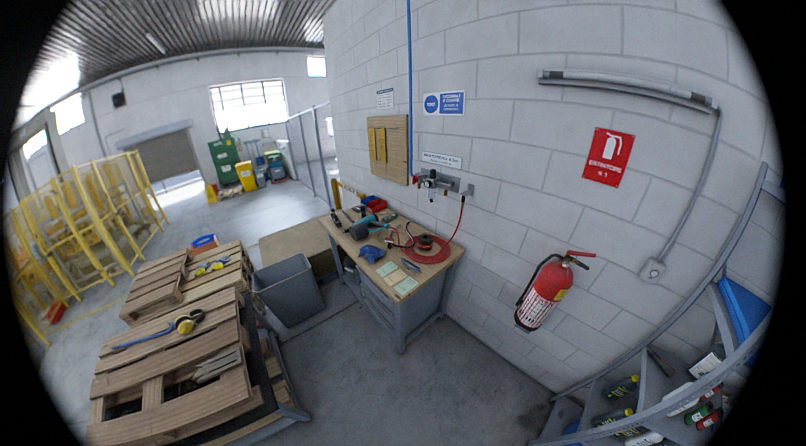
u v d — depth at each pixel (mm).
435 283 1279
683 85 187
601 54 364
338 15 1331
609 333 577
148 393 346
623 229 494
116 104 2611
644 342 394
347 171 2262
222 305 907
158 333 613
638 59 275
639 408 214
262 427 682
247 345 789
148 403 307
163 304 964
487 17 592
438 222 1343
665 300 362
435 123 1064
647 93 291
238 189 4969
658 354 317
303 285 1447
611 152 466
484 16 599
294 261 1590
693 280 264
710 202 202
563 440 426
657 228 384
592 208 580
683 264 303
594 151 514
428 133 1133
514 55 600
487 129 839
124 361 391
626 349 499
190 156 5162
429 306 1393
